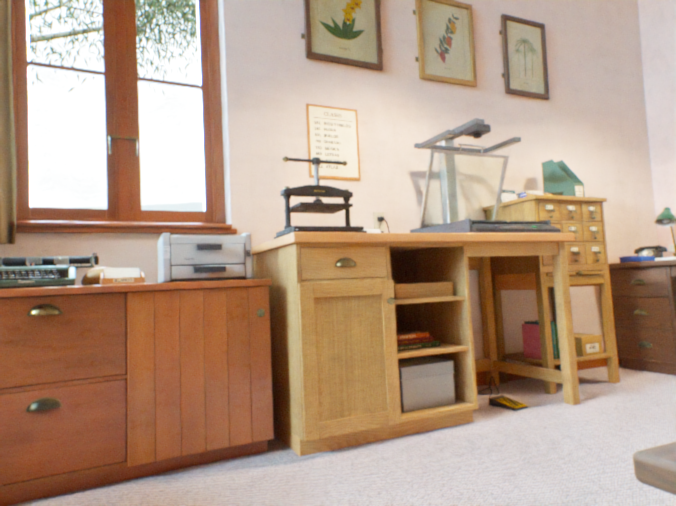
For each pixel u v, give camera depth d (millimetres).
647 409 2470
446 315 2497
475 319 3199
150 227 2371
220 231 2519
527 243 2561
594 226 3111
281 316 2175
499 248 2478
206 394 1922
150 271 2384
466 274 2365
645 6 4147
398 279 2903
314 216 2778
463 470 1764
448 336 2484
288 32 2810
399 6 3158
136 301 1845
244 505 1564
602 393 2825
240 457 2007
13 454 1668
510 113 3490
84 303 1790
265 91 2719
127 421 1817
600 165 3842
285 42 2796
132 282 1895
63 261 2034
